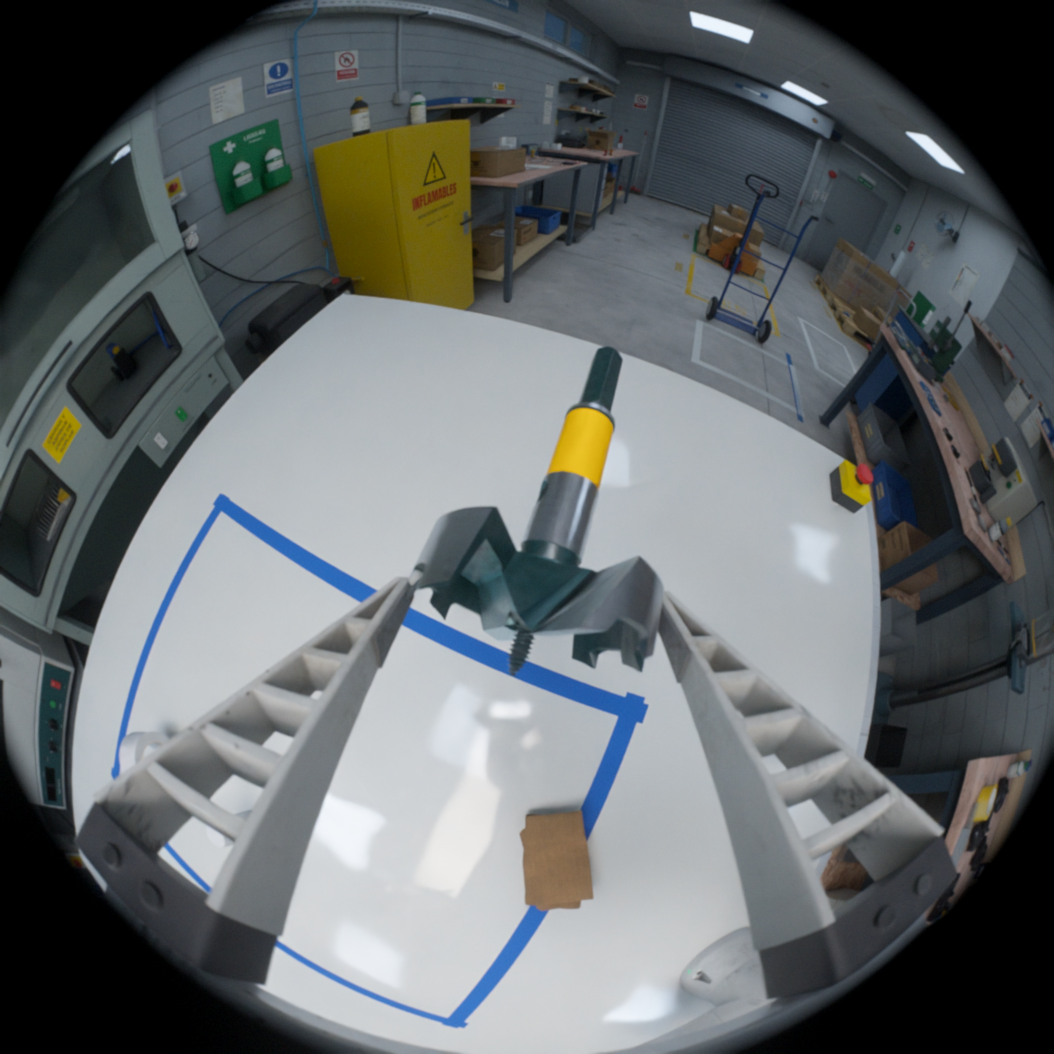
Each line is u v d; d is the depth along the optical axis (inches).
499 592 3.79
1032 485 15.34
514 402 22.59
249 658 14.34
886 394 60.76
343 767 12.64
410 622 16.10
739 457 21.85
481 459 20.43
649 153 143.79
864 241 115.59
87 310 8.33
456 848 11.38
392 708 14.22
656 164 148.37
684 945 8.07
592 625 2.52
